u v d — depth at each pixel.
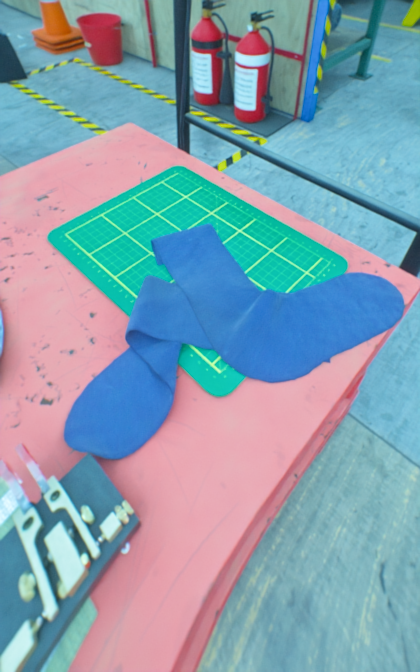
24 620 0.235
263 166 1.694
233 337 0.356
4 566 0.248
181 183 0.548
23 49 2.689
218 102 2.088
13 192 0.533
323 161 1.723
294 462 0.303
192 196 0.526
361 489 0.822
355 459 0.862
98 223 0.485
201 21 1.851
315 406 0.325
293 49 1.815
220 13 1.977
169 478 0.287
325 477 0.836
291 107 1.993
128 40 2.570
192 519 0.270
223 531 0.266
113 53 2.449
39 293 0.409
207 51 1.886
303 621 0.703
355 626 0.706
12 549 0.252
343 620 0.707
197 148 1.797
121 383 0.336
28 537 0.247
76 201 0.520
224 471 0.291
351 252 0.455
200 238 0.453
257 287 0.412
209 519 0.270
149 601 0.247
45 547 0.251
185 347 0.361
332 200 1.522
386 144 1.827
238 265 0.433
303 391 0.335
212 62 1.927
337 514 0.792
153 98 2.170
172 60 2.393
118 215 0.496
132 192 0.531
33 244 0.461
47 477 0.289
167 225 0.483
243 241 0.463
